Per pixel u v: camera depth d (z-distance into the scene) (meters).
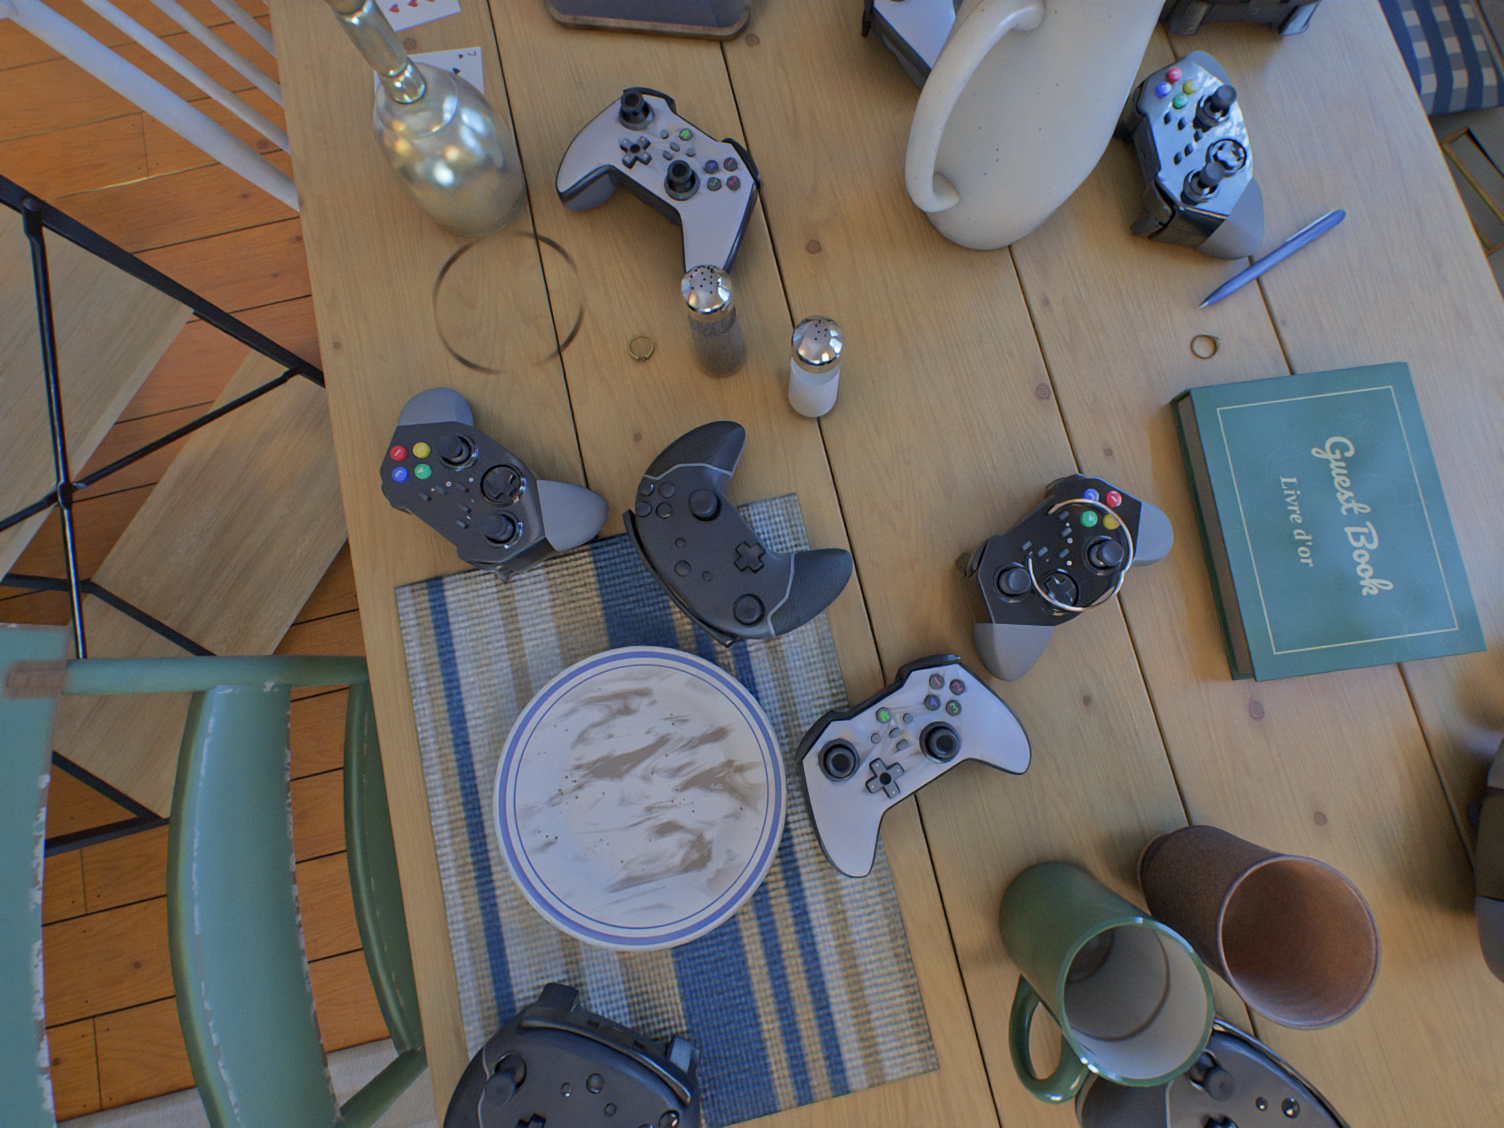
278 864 0.444
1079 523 0.387
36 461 0.701
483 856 0.396
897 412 0.436
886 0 0.432
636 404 0.437
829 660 0.412
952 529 0.425
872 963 0.387
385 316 0.447
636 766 0.397
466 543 0.383
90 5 0.477
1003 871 0.396
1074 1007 0.353
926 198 0.364
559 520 0.388
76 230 0.613
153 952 1.103
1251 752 0.405
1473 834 0.398
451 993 0.387
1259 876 0.369
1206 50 0.473
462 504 0.385
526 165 0.462
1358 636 0.393
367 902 0.505
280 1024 0.419
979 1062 0.382
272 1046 0.411
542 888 0.377
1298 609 0.395
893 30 0.435
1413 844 0.398
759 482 0.430
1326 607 0.395
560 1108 0.332
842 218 0.456
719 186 0.410
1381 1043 0.382
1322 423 0.411
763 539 0.423
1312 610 0.395
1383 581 0.397
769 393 0.438
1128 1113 0.339
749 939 0.389
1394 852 0.397
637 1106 0.333
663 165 0.414
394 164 0.395
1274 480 0.406
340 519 1.136
